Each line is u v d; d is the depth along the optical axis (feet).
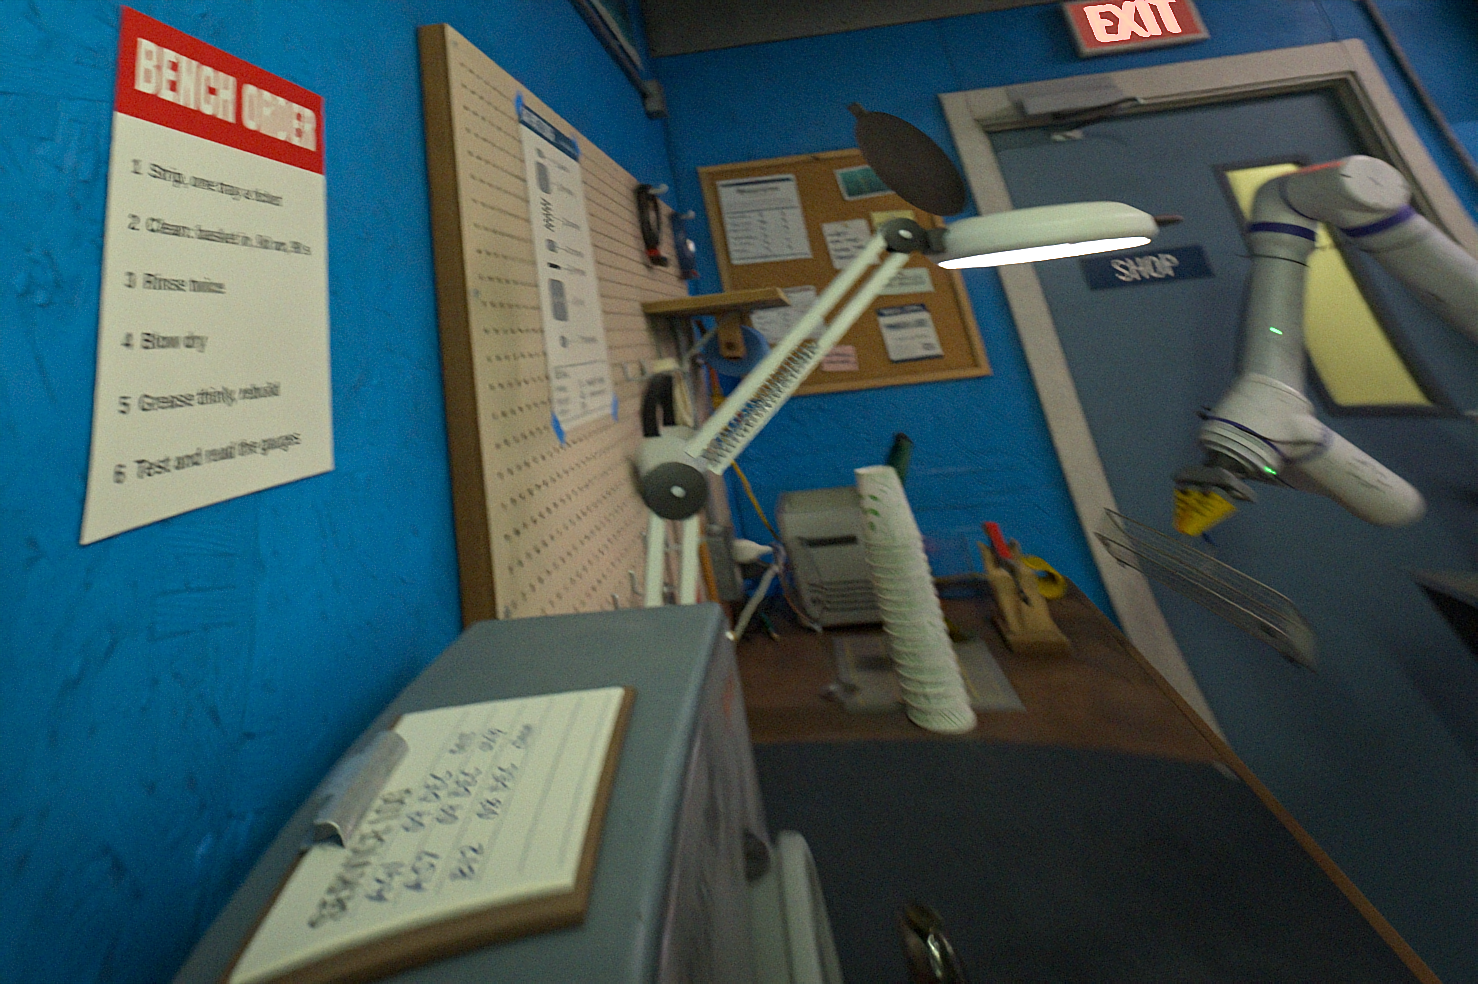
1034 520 7.622
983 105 9.032
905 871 3.585
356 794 1.326
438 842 1.235
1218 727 7.277
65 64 1.415
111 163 1.462
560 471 3.020
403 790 1.351
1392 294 8.121
